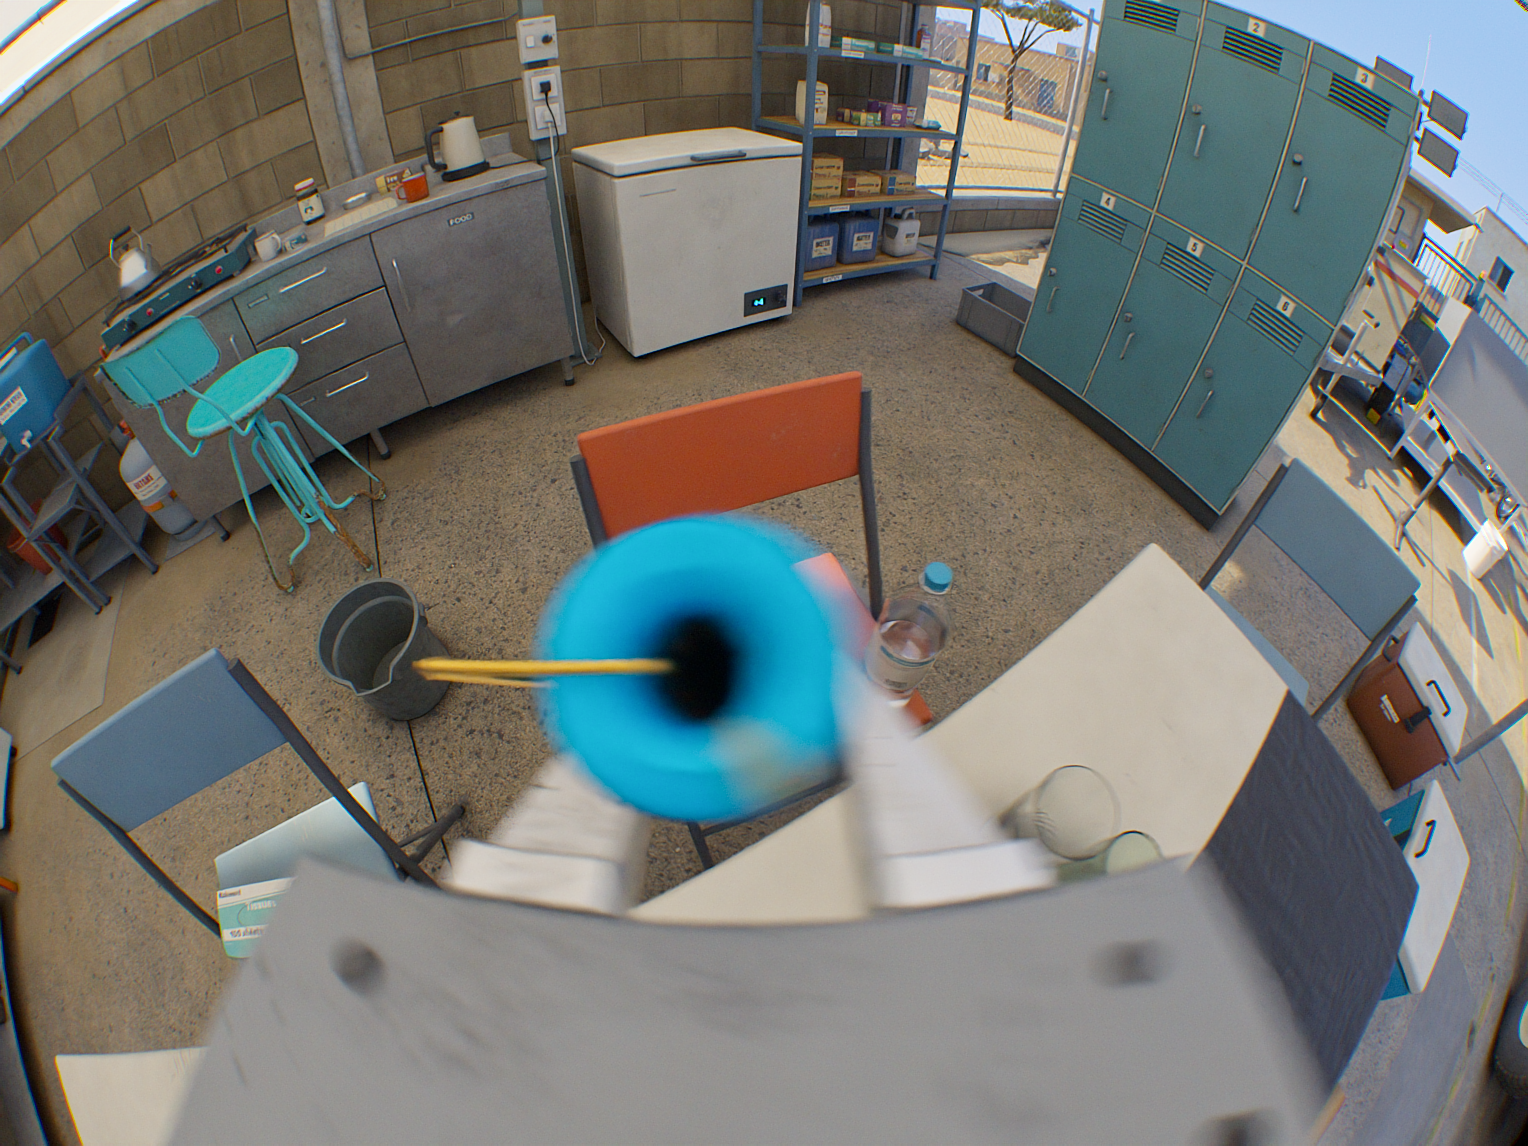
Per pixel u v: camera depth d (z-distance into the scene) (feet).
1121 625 1.894
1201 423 5.054
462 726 4.089
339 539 4.945
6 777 2.396
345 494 5.825
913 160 9.644
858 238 8.432
